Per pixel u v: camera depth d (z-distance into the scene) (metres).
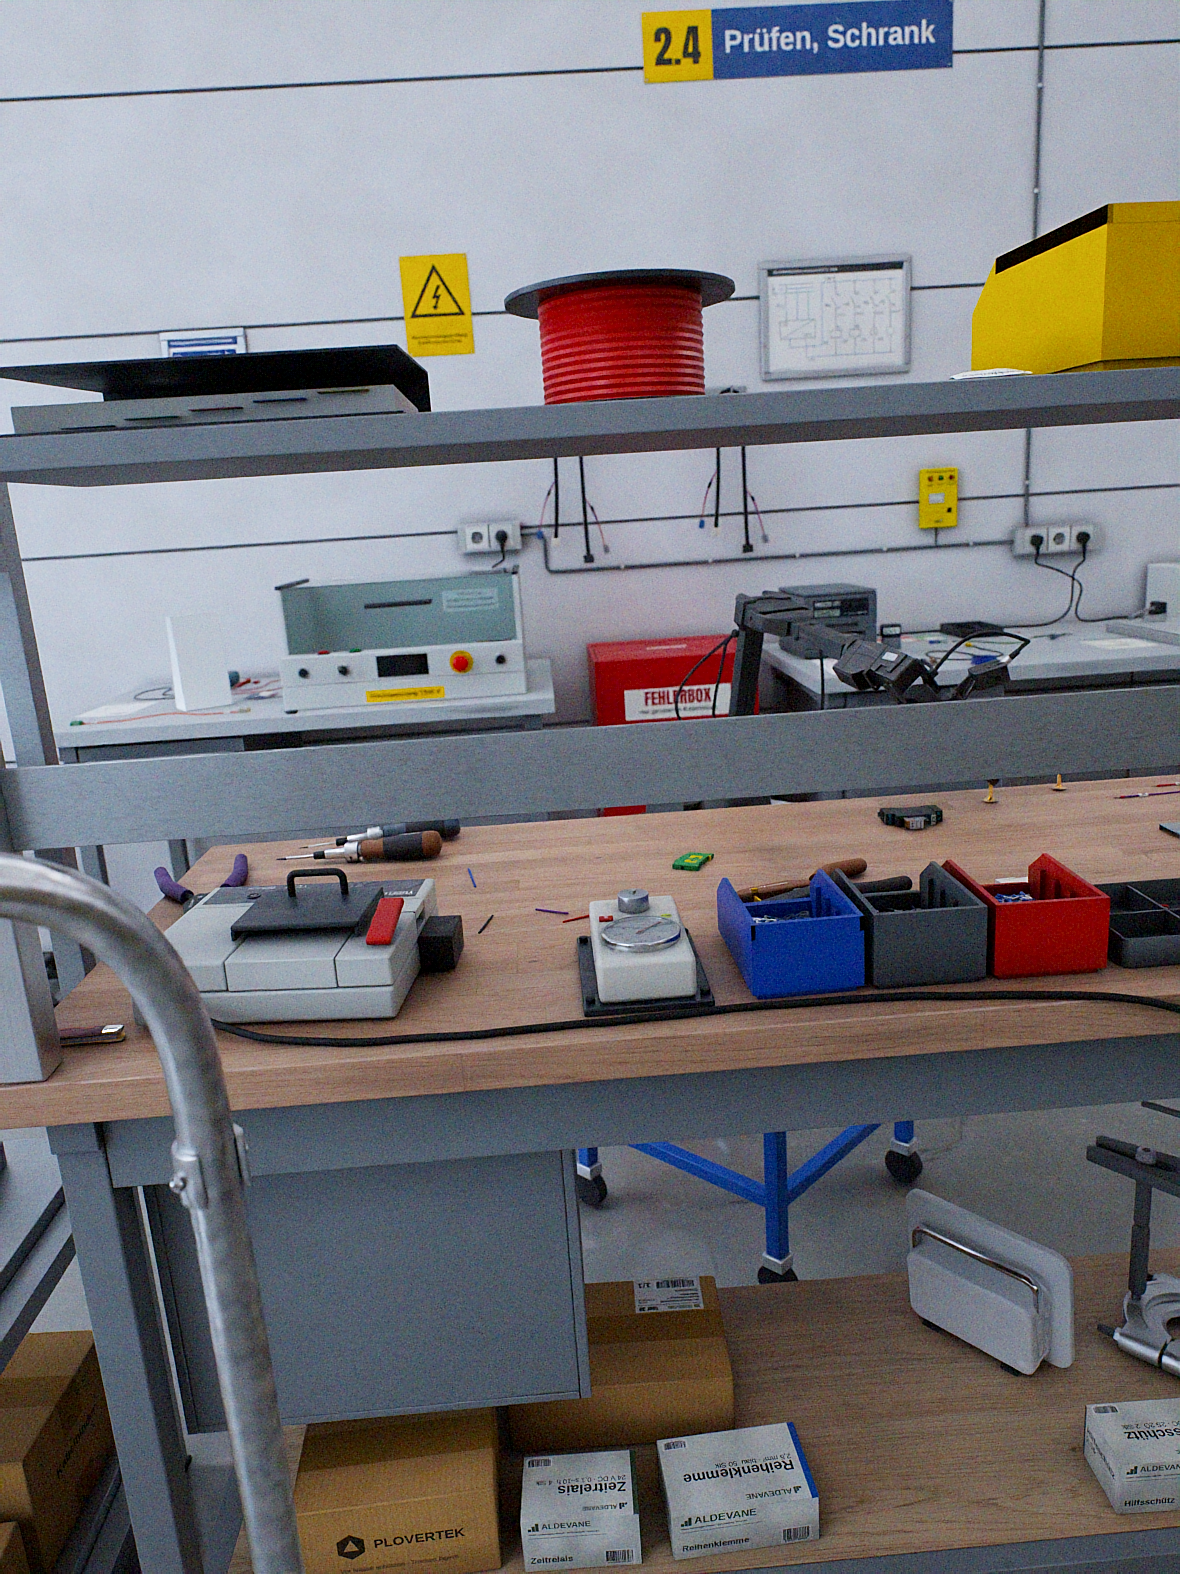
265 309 3.262
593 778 0.928
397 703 2.828
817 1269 1.951
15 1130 2.592
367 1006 1.012
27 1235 1.284
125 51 3.084
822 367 3.376
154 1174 1.009
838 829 1.516
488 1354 1.133
